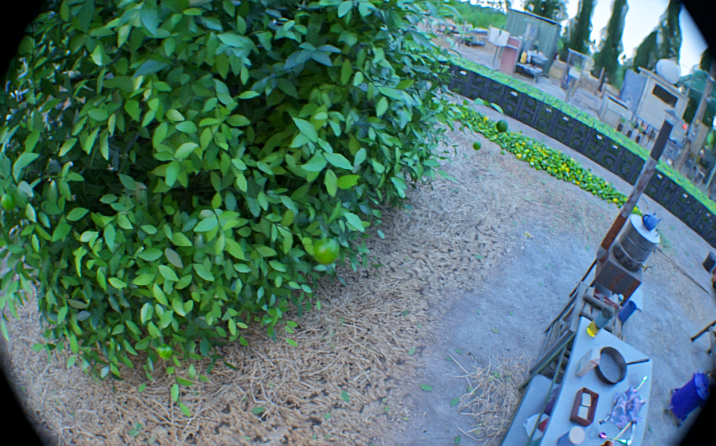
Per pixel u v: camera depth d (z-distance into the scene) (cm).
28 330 152.4
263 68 123.4
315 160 105.7
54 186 97.5
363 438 165.4
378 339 219.0
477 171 414.8
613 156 514.3
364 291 248.7
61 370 143.7
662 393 186.0
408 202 340.5
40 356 143.3
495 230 328.0
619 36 1190.6
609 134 525.5
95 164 105.4
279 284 174.2
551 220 359.9
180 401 159.8
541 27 1080.0
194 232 142.9
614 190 440.0
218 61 102.3
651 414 171.3
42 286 102.4
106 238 95.3
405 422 175.9
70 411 126.6
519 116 609.2
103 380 141.7
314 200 198.0
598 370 124.4
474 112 533.4
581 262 310.0
